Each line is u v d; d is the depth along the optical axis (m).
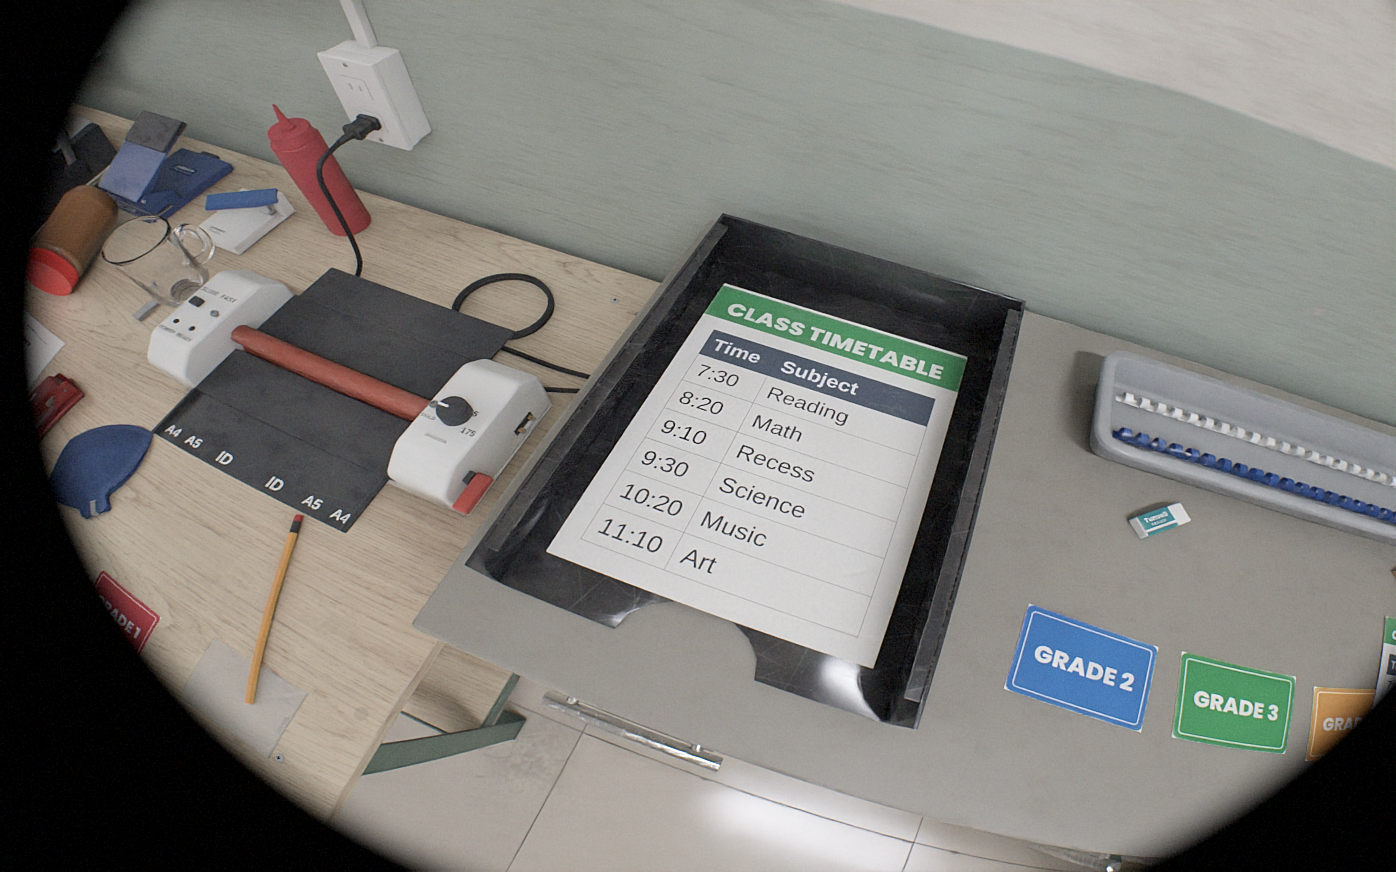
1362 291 0.451
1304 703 0.368
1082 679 0.377
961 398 0.504
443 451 0.495
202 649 0.442
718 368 0.497
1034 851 0.939
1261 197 0.421
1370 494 0.477
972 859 0.930
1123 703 0.368
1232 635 0.400
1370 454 0.489
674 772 0.995
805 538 0.418
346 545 0.519
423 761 0.641
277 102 0.723
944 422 0.485
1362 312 0.466
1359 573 0.434
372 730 0.430
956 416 0.493
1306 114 0.361
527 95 0.581
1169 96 0.387
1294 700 0.370
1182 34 0.352
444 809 0.908
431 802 0.912
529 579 0.386
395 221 0.767
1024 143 0.456
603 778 0.976
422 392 0.571
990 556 0.427
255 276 0.600
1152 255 0.500
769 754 0.339
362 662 0.461
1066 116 0.426
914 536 0.426
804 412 0.479
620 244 0.740
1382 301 0.450
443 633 0.362
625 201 0.669
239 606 0.472
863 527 0.427
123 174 0.697
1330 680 0.379
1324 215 0.413
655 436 0.455
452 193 0.767
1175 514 0.446
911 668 0.353
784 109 0.502
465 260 0.737
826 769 0.336
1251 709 0.366
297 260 0.713
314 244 0.731
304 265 0.710
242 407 0.540
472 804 0.921
